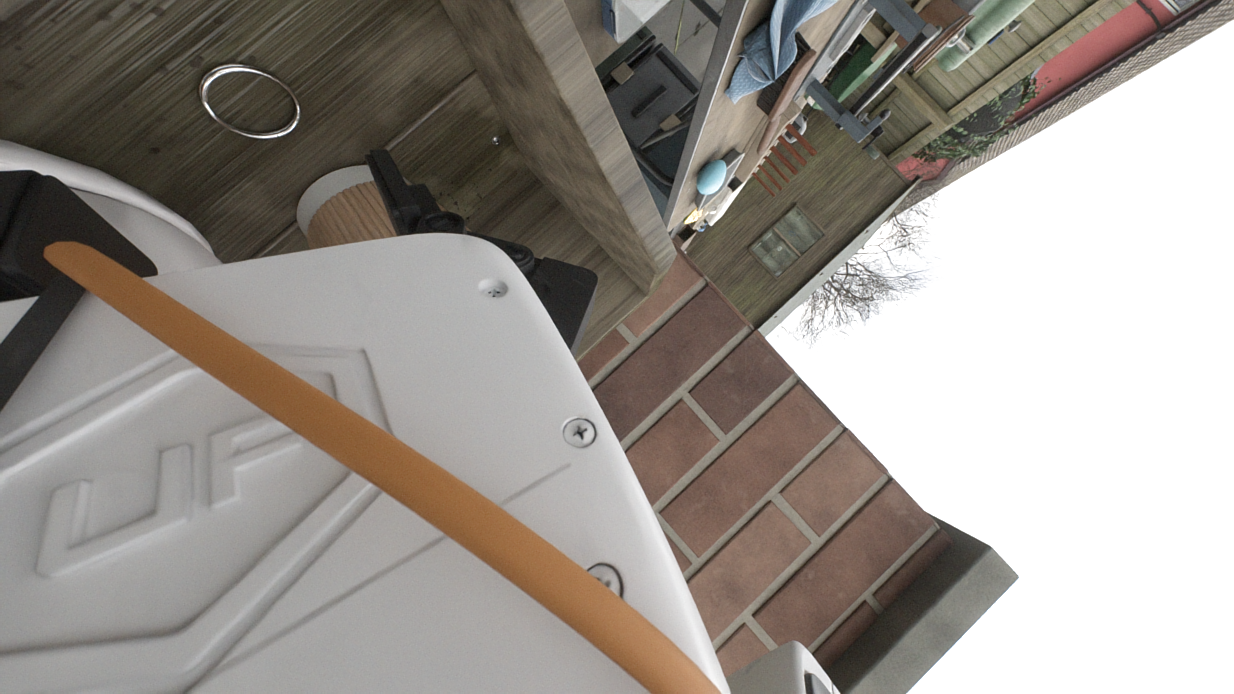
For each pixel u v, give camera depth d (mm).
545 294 102
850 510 363
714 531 358
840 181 4541
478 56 179
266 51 136
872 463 364
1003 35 3289
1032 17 3080
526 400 52
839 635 353
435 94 198
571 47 123
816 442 364
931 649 329
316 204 186
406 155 215
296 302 54
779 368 367
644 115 1220
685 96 1226
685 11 1631
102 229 86
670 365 365
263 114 150
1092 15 2829
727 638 355
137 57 115
